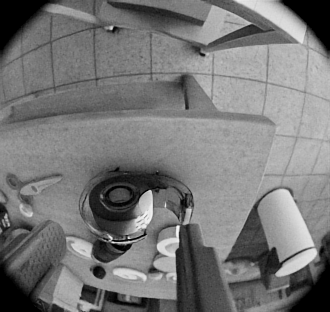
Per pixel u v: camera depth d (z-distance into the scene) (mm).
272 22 97
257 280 2158
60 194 213
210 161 167
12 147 180
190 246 68
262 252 1166
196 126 150
